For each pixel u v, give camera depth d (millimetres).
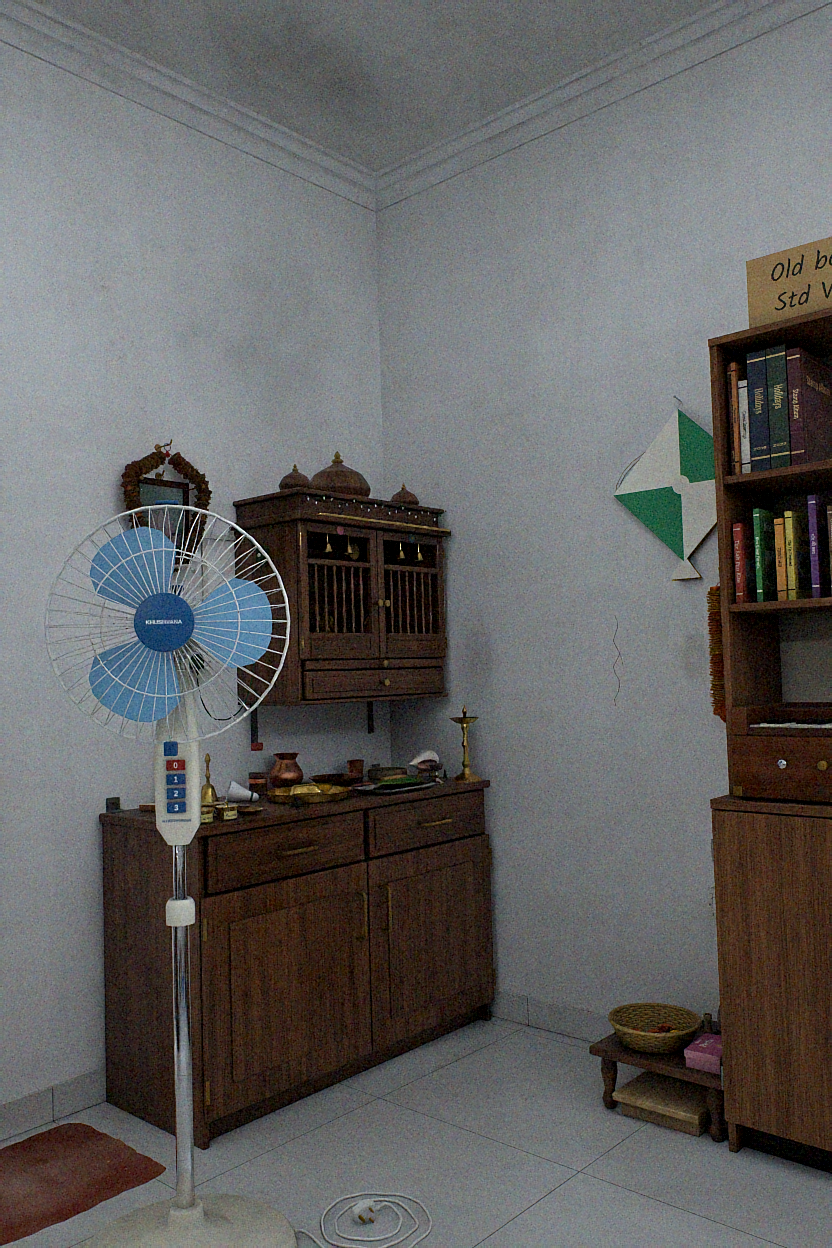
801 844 2108
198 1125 2312
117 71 2747
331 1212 2020
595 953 2898
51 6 2544
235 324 3051
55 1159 2277
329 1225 1973
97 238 2715
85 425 2657
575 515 2968
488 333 3199
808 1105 2090
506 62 2836
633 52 2779
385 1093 2582
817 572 2235
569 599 2977
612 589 2880
